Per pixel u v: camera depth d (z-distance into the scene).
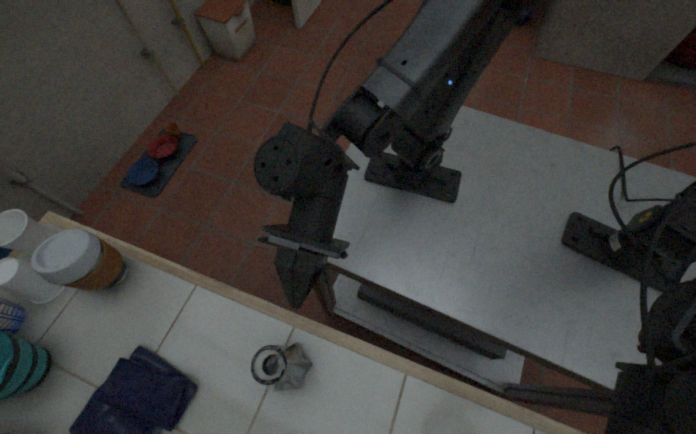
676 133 1.678
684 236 0.444
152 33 1.609
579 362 0.502
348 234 0.607
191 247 1.433
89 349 0.542
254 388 0.511
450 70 0.442
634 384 0.262
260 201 1.534
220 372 0.523
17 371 0.461
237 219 1.492
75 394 0.512
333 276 1.362
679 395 0.219
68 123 1.376
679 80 1.797
